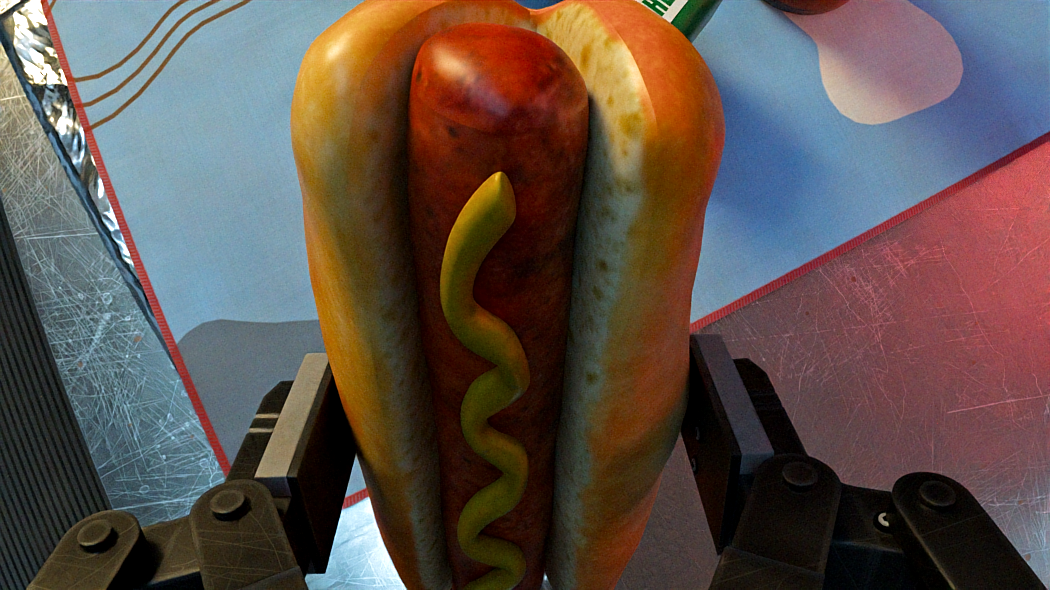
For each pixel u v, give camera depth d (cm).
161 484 29.5
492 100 7.5
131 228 30.5
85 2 31.5
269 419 12.6
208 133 31.2
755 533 9.3
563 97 7.8
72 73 31.1
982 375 32.5
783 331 32.1
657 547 30.6
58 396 114.7
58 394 114.8
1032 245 33.5
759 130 32.9
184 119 31.2
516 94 7.5
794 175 32.8
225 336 30.2
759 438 11.1
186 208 30.7
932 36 34.2
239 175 31.1
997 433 32.2
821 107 33.3
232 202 30.9
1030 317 33.0
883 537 9.7
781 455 10.6
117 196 30.6
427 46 7.9
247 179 31.1
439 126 7.8
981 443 32.1
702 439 12.7
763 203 32.5
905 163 33.3
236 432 29.8
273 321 30.4
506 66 7.6
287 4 32.1
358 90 7.8
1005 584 8.2
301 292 30.7
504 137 7.6
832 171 32.9
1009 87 34.2
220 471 29.7
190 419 29.9
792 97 33.2
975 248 33.2
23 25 31.3
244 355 30.2
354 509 29.9
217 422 29.8
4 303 116.0
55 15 31.3
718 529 11.7
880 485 31.6
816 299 32.3
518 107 7.5
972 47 34.3
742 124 32.9
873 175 33.1
